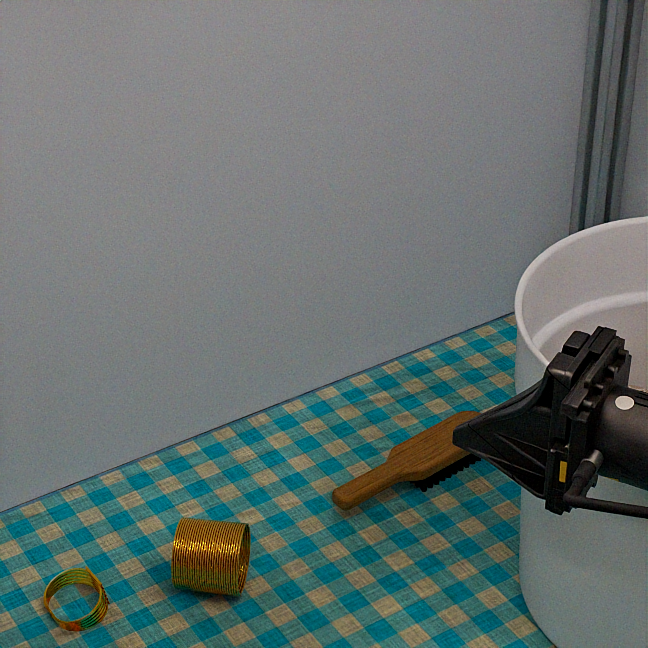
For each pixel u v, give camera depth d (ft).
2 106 4.131
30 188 4.306
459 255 5.435
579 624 4.125
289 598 4.491
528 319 4.178
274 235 4.901
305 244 4.995
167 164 4.530
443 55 4.930
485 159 5.272
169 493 4.894
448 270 5.442
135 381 4.873
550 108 5.329
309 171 4.852
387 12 4.715
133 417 4.943
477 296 5.597
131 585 4.543
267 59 4.547
